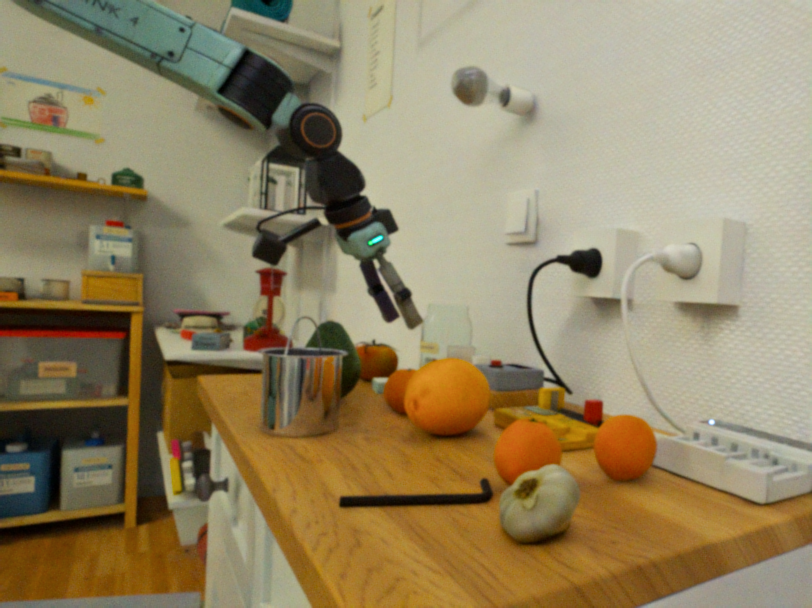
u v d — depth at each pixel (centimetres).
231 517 68.4
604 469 44.5
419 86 129.7
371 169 154.6
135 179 233.2
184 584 185.5
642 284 71.4
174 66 46.5
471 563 30.0
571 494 32.6
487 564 30.0
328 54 182.6
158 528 225.1
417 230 128.4
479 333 104.4
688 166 65.9
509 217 94.1
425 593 26.7
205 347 166.5
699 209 64.5
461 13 113.7
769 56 57.8
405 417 63.5
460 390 53.7
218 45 47.9
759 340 57.9
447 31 118.6
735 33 61.2
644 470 44.6
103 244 223.1
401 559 29.9
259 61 49.0
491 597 26.7
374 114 153.8
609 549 32.8
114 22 44.3
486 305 102.6
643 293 71.2
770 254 57.1
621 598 30.7
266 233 55.1
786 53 56.3
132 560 198.7
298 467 43.7
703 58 64.6
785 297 55.7
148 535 218.5
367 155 157.6
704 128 64.2
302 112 52.0
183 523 226.7
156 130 248.9
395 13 142.6
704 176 64.0
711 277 58.4
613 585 30.3
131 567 194.0
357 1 168.6
